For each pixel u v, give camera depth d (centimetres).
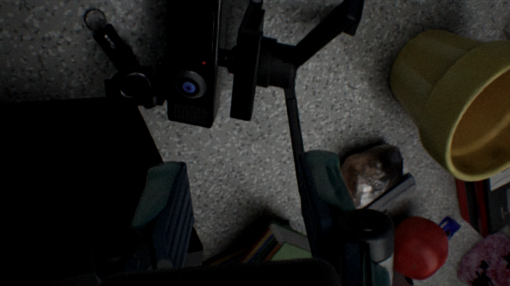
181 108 34.1
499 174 51.2
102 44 31.2
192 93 32.7
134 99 32.1
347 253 12.5
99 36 31.0
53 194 25.8
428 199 56.4
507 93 41.8
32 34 30.5
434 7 41.9
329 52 40.1
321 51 39.7
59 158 28.3
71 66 32.5
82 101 33.6
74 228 31.7
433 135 37.3
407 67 41.2
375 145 48.1
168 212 14.9
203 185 42.3
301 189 18.1
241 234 47.4
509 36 46.6
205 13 29.1
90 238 23.5
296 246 42.4
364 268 12.0
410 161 51.5
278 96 40.4
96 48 32.5
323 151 17.6
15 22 29.8
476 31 45.3
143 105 34.9
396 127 47.9
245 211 45.9
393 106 46.2
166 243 14.2
